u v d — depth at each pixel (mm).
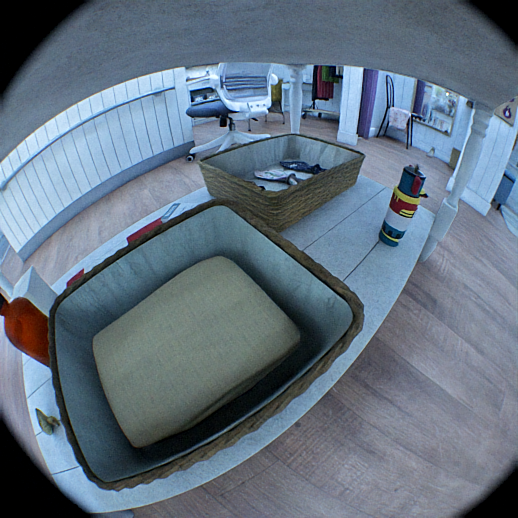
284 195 365
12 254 703
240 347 208
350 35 153
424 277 584
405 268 373
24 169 413
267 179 608
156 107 1006
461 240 723
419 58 151
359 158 508
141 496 74
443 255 654
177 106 1116
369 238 435
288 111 3187
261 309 244
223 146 1137
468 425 214
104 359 174
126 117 888
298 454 274
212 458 157
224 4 72
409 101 1654
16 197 428
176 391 167
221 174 423
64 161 688
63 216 865
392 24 79
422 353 408
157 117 1066
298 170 658
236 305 245
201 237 318
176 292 258
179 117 1193
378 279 357
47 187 654
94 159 882
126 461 92
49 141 478
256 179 610
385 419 308
